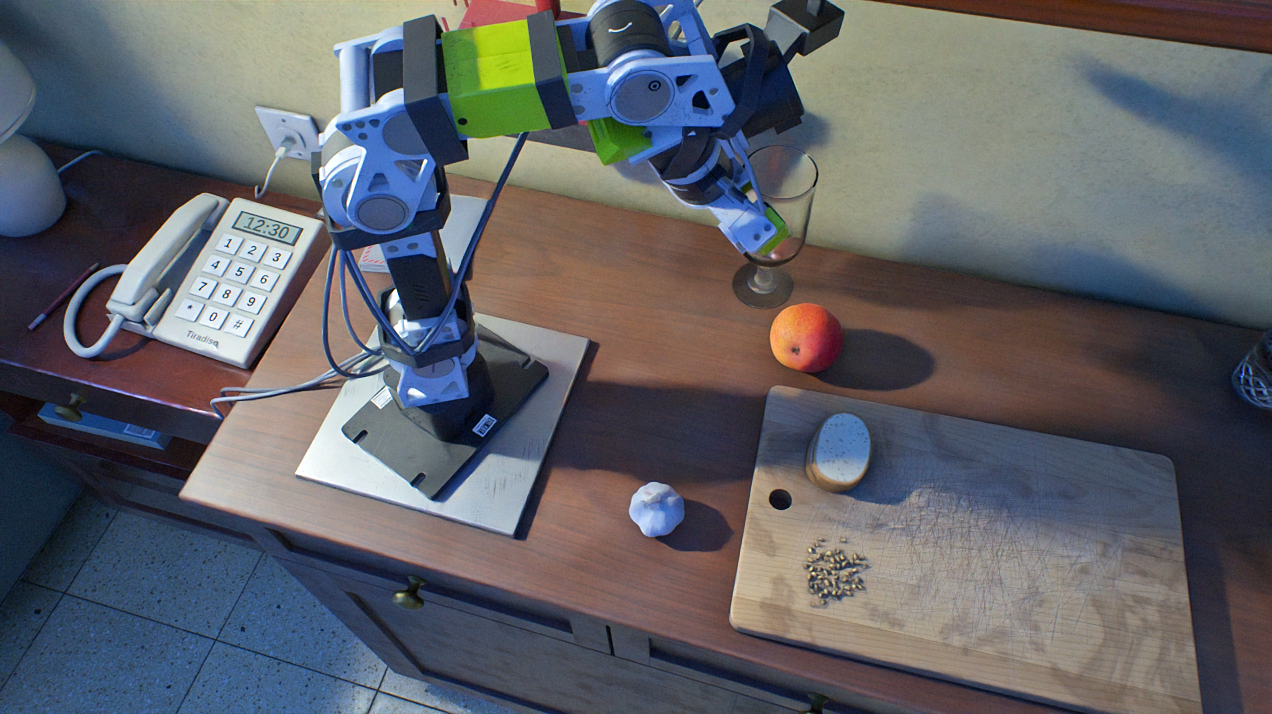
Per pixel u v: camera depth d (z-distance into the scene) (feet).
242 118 3.790
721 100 1.918
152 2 3.365
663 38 1.884
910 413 2.848
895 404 2.942
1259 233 2.782
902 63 2.642
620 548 2.704
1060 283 3.198
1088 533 2.609
